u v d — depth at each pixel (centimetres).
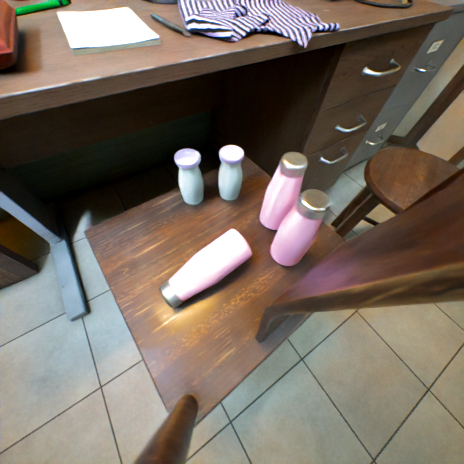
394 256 10.6
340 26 44.7
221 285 40.7
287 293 21.1
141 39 33.7
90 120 76.9
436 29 75.3
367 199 65.0
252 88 81.0
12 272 79.3
